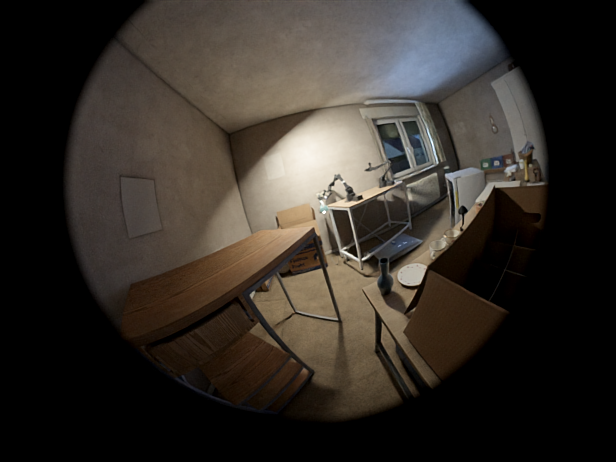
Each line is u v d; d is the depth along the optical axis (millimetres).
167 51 359
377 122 2438
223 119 1738
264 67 1092
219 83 1061
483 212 142
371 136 2333
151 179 572
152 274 347
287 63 1124
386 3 326
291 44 874
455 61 725
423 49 792
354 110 2347
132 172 400
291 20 595
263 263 465
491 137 1067
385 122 2449
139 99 378
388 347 350
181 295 227
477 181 710
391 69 1344
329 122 2311
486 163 1288
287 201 2216
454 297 62
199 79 867
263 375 154
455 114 2002
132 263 240
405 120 2482
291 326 819
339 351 462
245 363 211
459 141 2177
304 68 1258
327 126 2305
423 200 2175
